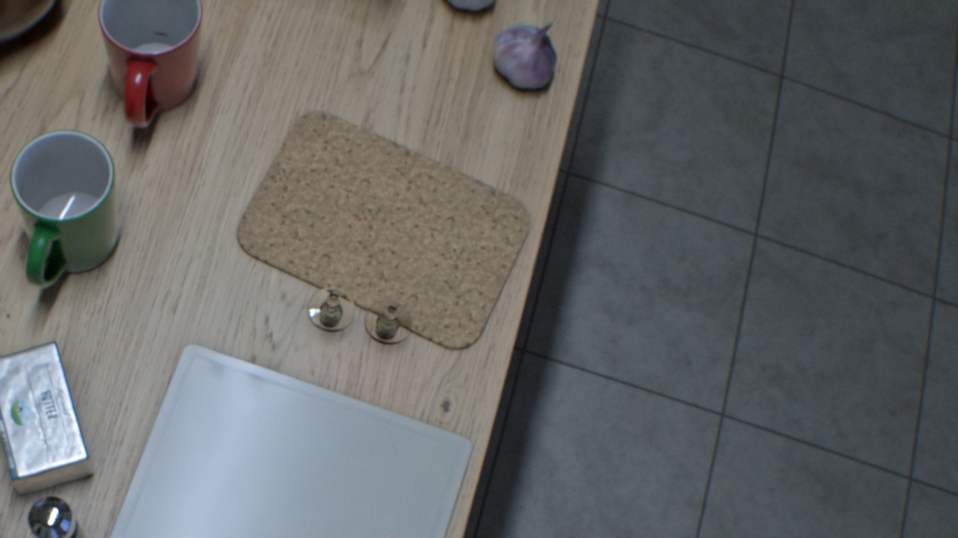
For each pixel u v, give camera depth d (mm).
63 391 983
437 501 1001
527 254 1063
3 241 1061
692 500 1791
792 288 1881
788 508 1790
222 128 1091
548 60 1078
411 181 1075
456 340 1038
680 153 1939
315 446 1012
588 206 1911
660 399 1830
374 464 1008
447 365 1036
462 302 1047
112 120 1092
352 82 1105
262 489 1002
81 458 969
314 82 1105
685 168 1932
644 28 2000
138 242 1062
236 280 1054
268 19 1122
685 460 1807
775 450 1812
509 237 1063
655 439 1814
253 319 1045
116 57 1023
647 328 1859
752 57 1991
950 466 1810
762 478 1801
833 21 2015
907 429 1824
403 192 1072
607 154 1936
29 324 1042
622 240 1897
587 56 1983
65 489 1006
